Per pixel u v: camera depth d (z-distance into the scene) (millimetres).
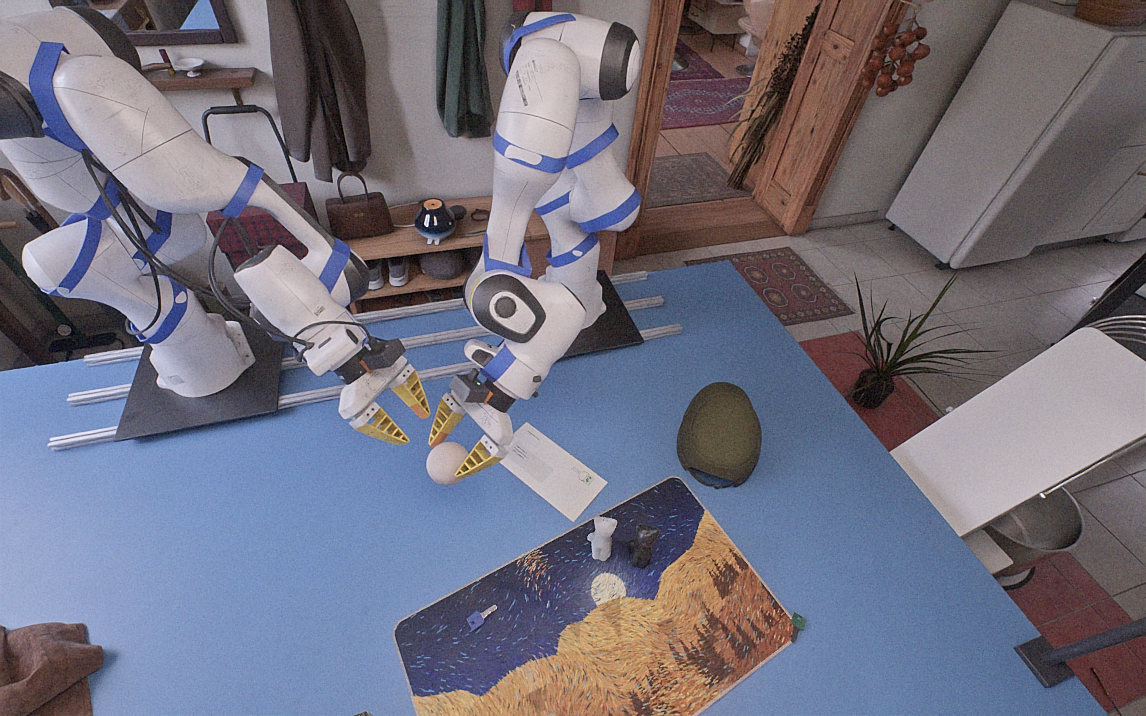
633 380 1225
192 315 1000
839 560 955
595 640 838
